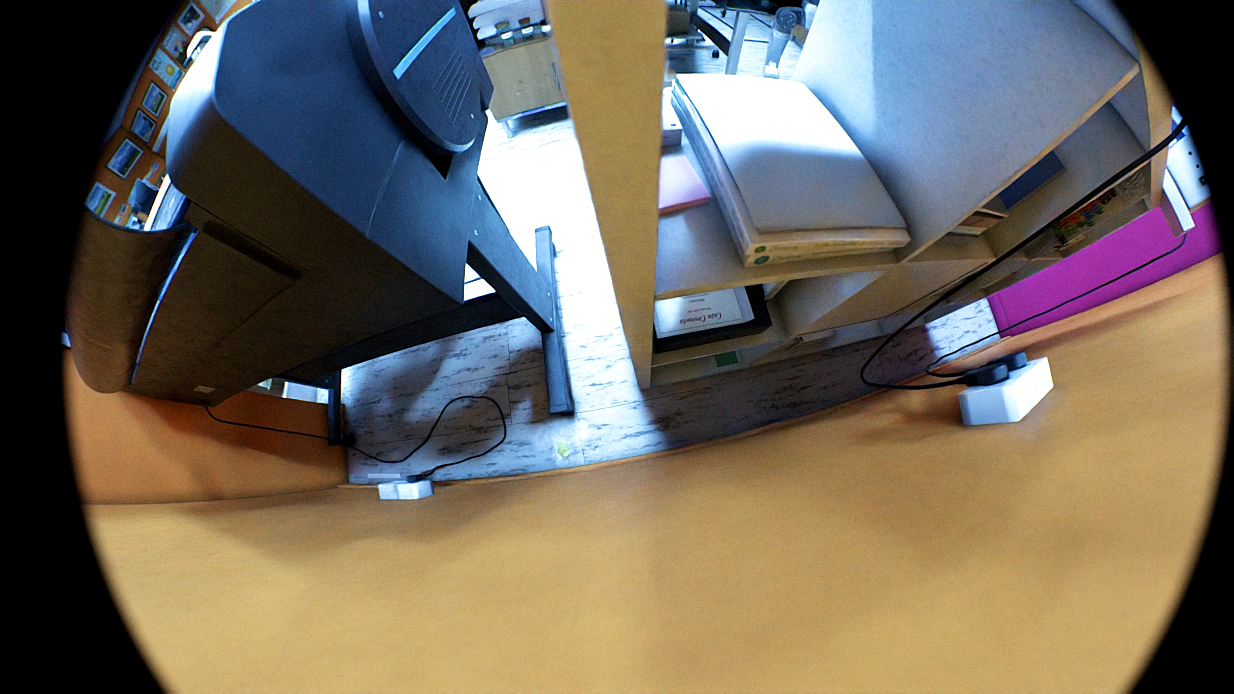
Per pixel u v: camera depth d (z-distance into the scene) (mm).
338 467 855
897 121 206
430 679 68
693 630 110
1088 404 87
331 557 177
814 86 303
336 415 853
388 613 113
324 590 113
